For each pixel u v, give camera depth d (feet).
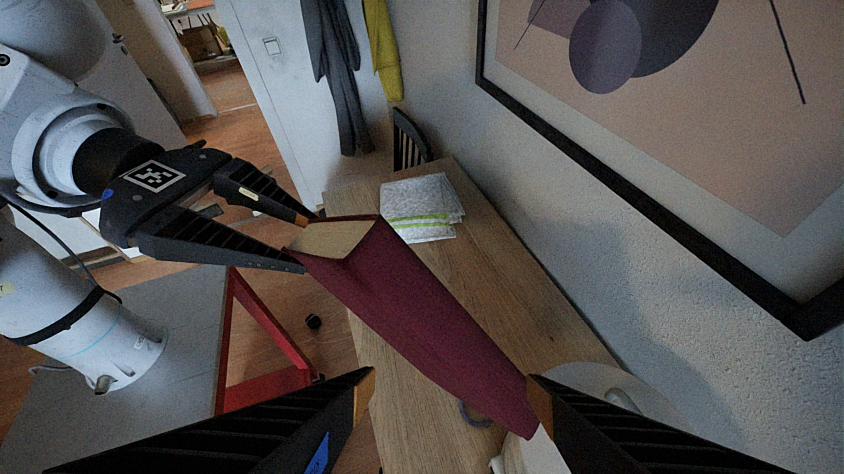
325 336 5.419
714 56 1.039
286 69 5.552
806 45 0.843
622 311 1.849
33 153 0.788
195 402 2.029
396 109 4.516
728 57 1.005
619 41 1.332
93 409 2.067
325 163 6.968
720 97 1.056
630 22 1.265
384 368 2.052
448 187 3.094
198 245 0.792
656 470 0.208
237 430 0.274
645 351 1.771
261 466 0.198
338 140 6.709
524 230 2.658
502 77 2.220
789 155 0.938
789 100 0.904
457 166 3.441
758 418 1.294
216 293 2.607
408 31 3.940
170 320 2.474
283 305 5.935
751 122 0.999
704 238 1.229
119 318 2.066
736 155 1.061
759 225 1.058
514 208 2.709
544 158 2.119
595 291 2.025
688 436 0.260
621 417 0.300
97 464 0.206
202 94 11.370
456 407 1.856
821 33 0.813
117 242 0.763
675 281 1.468
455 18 2.710
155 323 2.391
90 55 1.039
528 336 2.096
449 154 3.843
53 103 0.776
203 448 0.244
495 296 2.322
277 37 5.183
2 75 0.697
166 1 19.324
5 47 0.702
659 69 1.213
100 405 2.080
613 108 1.454
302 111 6.098
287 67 5.536
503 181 2.754
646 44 1.232
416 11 3.498
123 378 2.134
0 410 5.134
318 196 7.475
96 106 0.907
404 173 3.456
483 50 2.335
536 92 1.926
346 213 3.111
